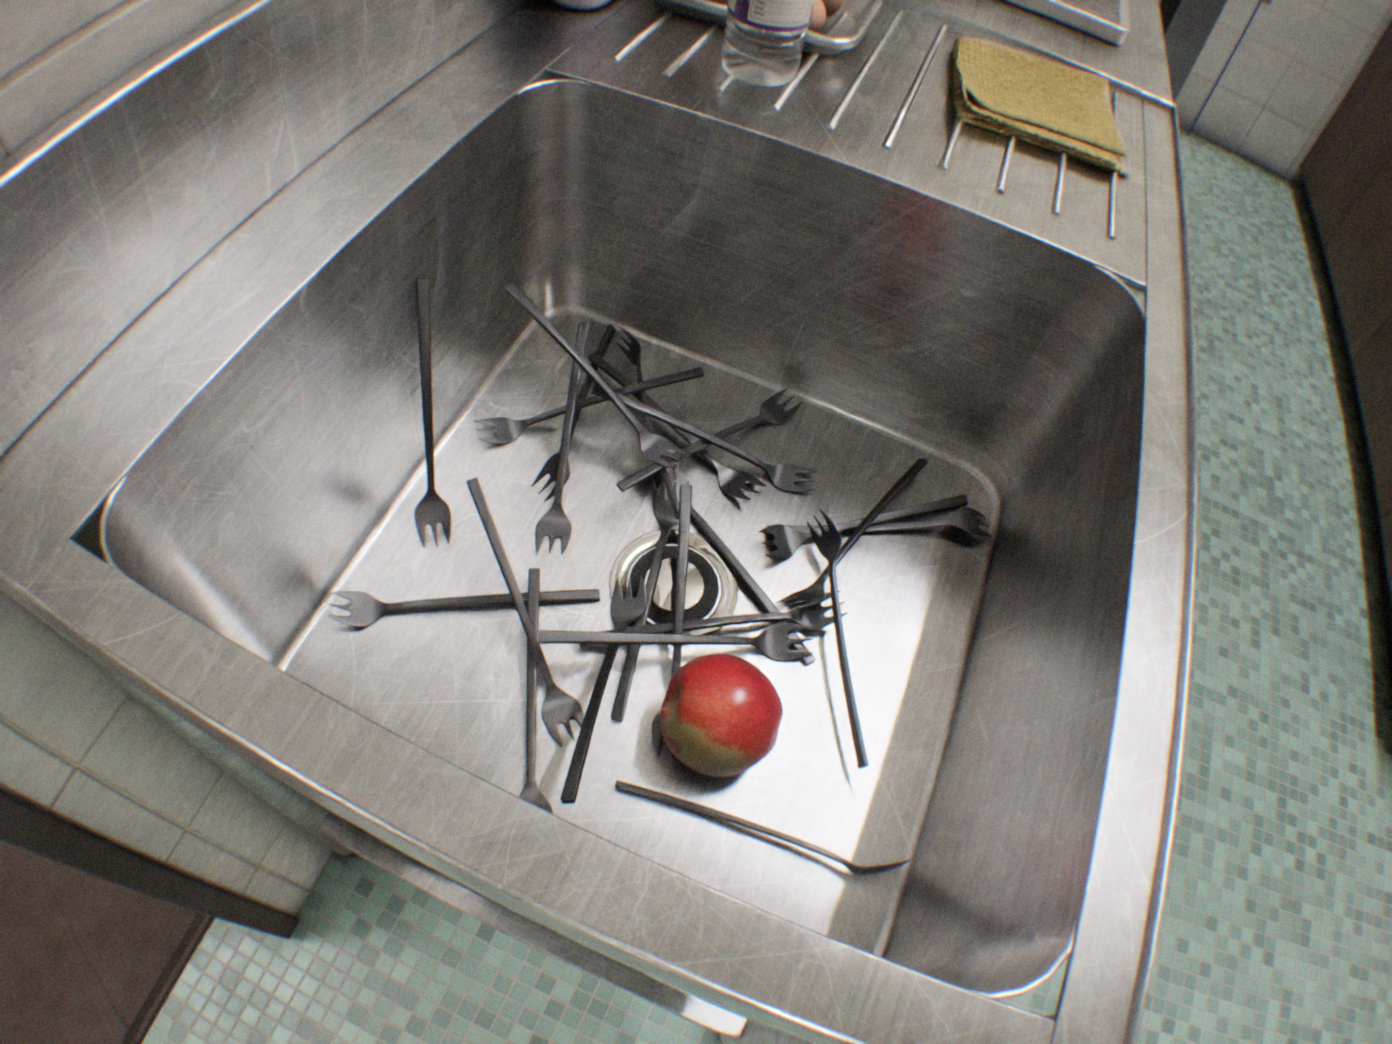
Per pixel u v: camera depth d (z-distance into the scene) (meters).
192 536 0.425
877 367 0.687
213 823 0.713
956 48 0.671
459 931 1.001
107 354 0.398
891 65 0.658
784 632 0.606
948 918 0.422
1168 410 0.459
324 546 0.565
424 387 0.575
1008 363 0.627
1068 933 0.295
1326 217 2.089
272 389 0.449
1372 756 1.260
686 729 0.501
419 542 0.623
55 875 0.948
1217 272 2.028
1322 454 1.684
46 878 0.943
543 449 0.684
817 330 0.684
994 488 0.709
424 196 0.518
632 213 0.668
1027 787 0.404
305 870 0.963
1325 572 1.488
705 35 0.644
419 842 0.283
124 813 0.572
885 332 0.656
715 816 0.526
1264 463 1.638
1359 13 1.935
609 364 0.725
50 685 0.458
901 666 0.609
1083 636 0.418
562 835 0.296
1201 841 1.156
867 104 0.612
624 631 0.587
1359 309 1.791
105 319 0.391
